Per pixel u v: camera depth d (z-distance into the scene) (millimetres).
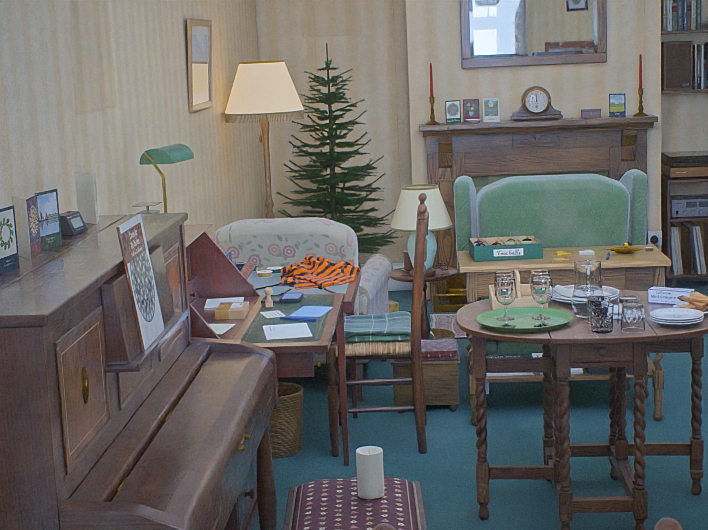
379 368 6671
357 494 3342
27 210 3081
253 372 3683
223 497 2921
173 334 3682
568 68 8081
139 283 3096
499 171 8168
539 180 5837
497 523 4476
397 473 5039
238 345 3883
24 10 3574
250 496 4275
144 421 3111
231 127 7269
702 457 4621
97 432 2820
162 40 5440
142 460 2885
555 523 4452
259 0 8470
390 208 8662
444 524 4488
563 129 7975
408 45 8112
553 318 4384
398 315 5501
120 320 2907
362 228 8696
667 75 8184
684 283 8541
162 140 5371
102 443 2869
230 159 7193
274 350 4003
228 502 2988
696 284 8490
